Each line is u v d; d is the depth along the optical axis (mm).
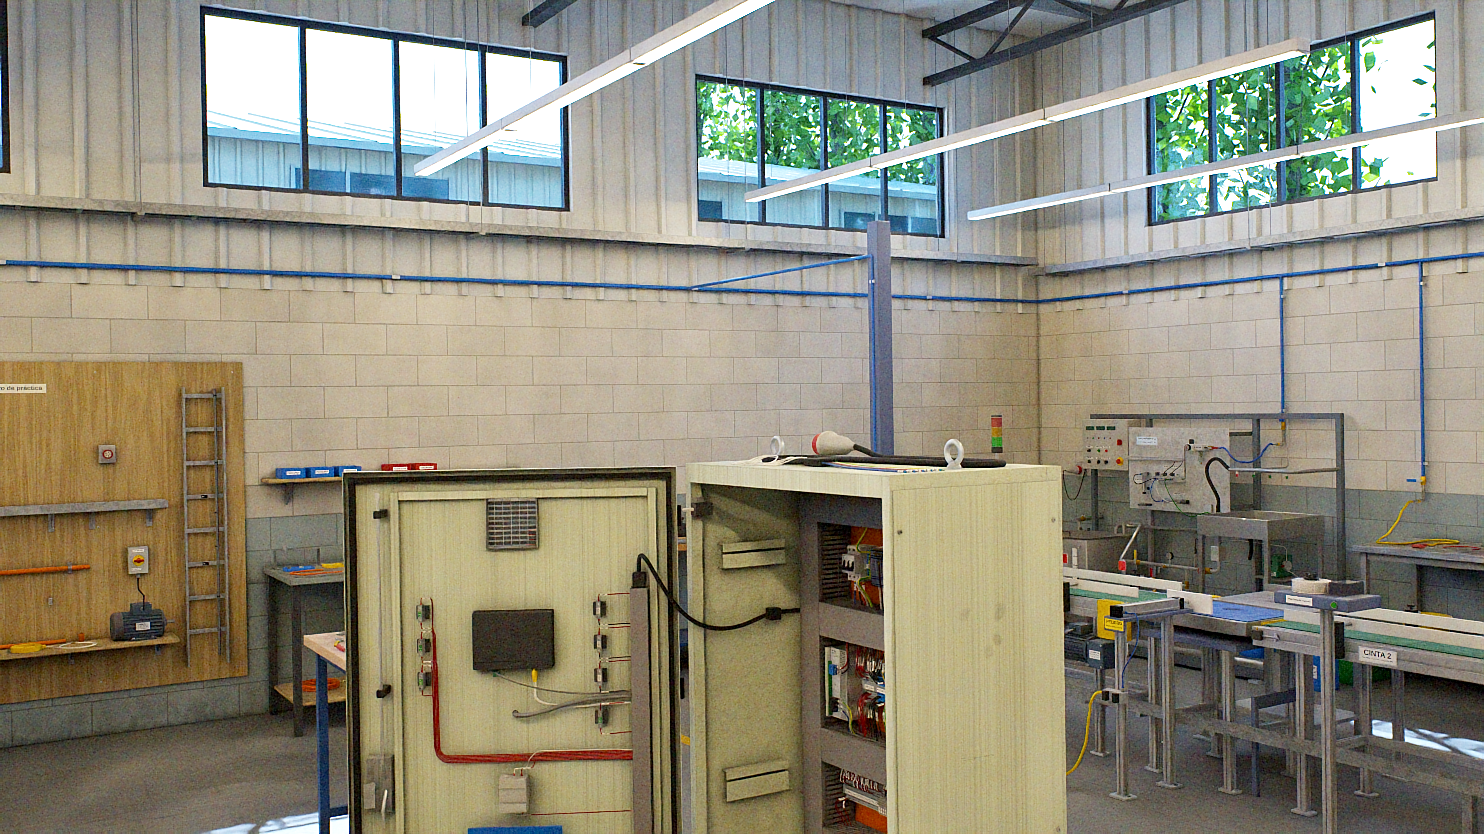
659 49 5330
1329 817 5308
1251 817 5690
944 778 2531
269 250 7978
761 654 3256
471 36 8686
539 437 8929
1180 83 6052
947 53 10858
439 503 3123
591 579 3135
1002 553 2613
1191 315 9988
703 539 3169
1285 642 5779
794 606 3309
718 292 9683
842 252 9915
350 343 8257
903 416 10600
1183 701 7889
